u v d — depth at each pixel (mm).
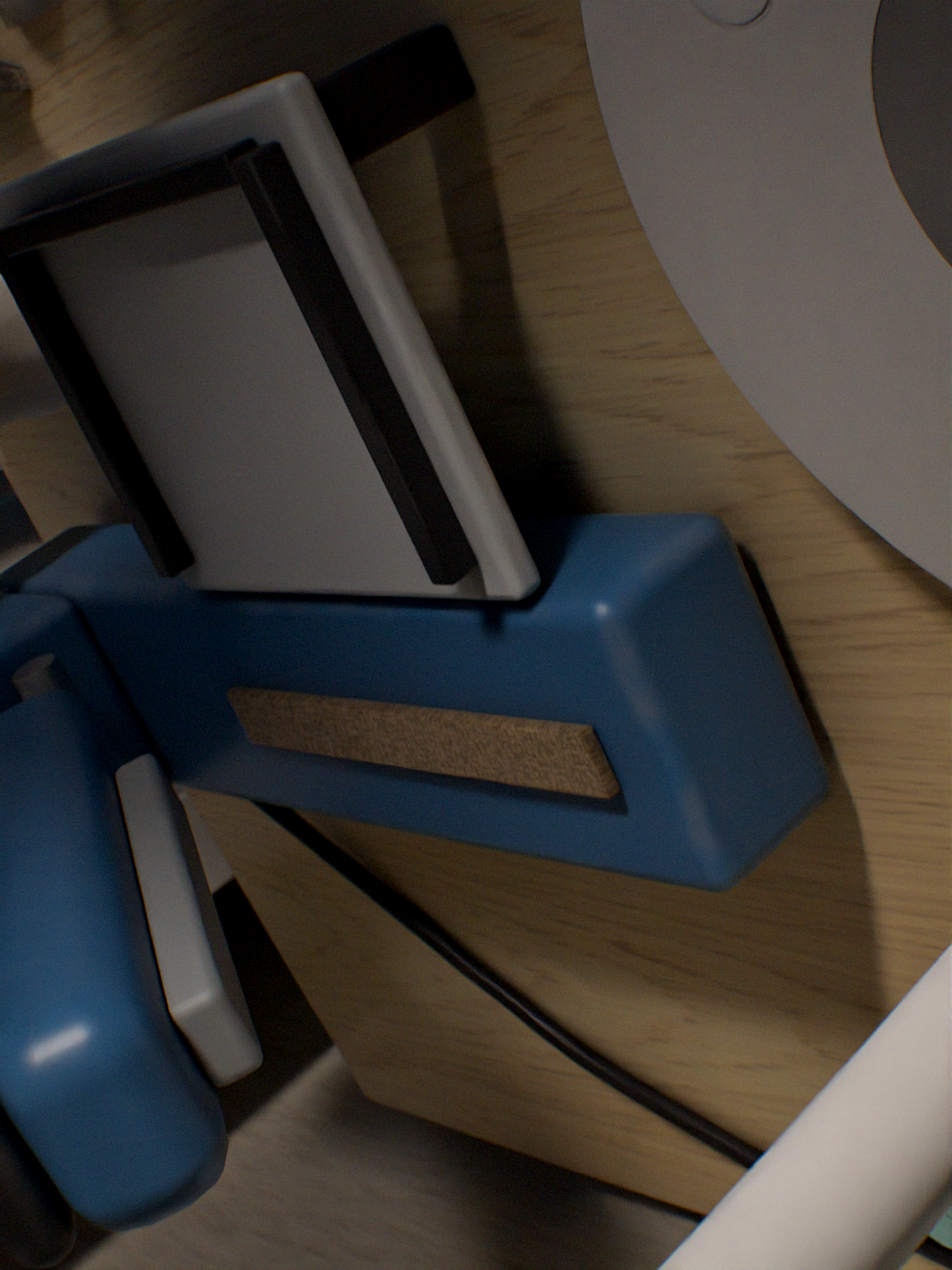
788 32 286
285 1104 792
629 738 376
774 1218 143
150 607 502
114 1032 329
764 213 311
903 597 365
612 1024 549
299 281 349
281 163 344
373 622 422
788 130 298
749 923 468
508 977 579
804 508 371
